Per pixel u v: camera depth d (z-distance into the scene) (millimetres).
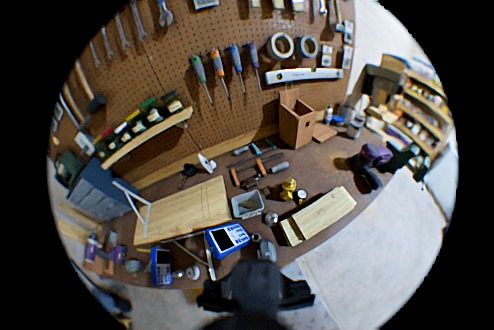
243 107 519
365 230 818
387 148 346
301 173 487
